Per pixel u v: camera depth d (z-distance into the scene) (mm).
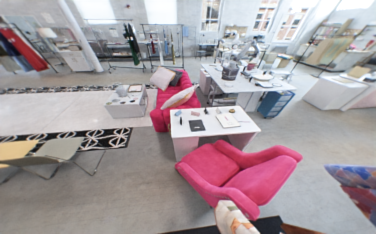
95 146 1944
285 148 854
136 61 4513
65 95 3293
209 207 1315
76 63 4502
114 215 1253
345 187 600
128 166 1682
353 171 557
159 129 2041
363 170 529
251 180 733
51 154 1364
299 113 2729
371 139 2125
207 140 2071
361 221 1233
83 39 4074
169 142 2029
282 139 2105
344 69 5033
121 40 6524
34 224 1191
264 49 4735
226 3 5851
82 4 5377
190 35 6701
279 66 5529
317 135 2190
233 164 1260
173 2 5650
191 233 1148
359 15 5689
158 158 1786
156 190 1444
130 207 1309
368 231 1174
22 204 1321
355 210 1306
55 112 2669
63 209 1289
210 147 1435
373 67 5459
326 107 2756
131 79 4277
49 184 1486
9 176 1558
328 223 1218
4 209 1284
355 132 2260
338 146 1995
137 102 2300
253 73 2301
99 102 3020
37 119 2471
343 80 2559
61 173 1596
